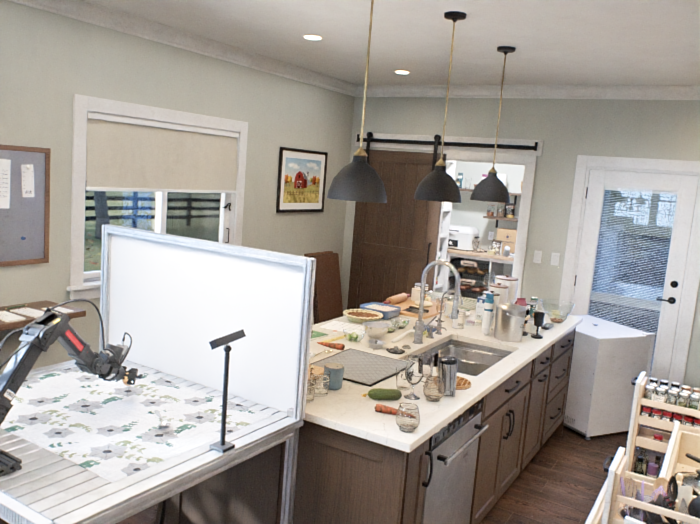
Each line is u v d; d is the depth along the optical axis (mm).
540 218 6012
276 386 2493
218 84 5135
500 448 3444
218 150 5236
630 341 4914
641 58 4376
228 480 2793
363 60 5292
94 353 2189
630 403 5027
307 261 2339
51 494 1757
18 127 3782
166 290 2781
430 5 3456
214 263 2618
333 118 6610
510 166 8868
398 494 2359
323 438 2509
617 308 5755
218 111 5177
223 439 2112
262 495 2691
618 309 5949
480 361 3843
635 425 3538
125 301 2931
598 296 5919
